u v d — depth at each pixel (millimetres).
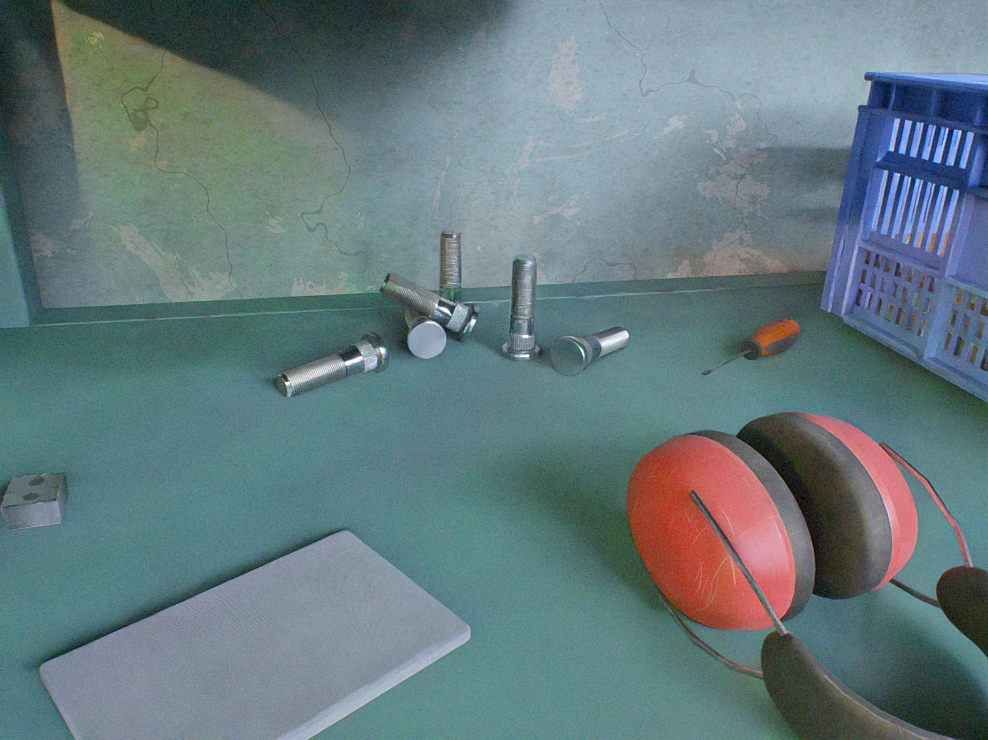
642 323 754
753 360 681
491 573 414
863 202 713
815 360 685
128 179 740
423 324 653
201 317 737
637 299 817
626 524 458
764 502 347
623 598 400
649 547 379
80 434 532
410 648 351
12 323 703
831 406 605
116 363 636
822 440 381
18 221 696
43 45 684
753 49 834
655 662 361
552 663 359
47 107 702
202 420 555
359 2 729
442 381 624
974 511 481
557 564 423
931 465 529
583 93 809
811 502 385
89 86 704
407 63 759
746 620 349
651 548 377
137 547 425
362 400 590
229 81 729
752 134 870
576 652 365
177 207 759
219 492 475
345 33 736
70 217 741
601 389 620
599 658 362
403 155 791
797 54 847
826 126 887
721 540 335
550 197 843
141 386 600
